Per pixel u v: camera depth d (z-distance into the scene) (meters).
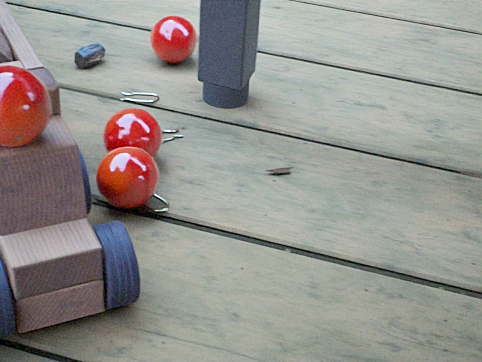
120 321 0.510
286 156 0.680
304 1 0.963
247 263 0.564
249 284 0.546
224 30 0.699
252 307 0.528
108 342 0.494
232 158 0.672
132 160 0.581
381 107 0.761
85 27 0.860
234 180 0.646
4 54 0.566
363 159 0.684
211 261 0.563
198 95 0.756
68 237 0.481
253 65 0.743
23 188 0.477
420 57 0.854
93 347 0.490
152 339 0.499
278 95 0.766
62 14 0.891
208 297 0.533
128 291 0.496
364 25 0.913
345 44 0.868
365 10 0.949
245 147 0.687
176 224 0.601
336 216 0.616
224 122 0.726
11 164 0.471
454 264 0.578
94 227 0.504
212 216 0.605
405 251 0.586
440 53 0.866
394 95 0.782
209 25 0.701
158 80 0.775
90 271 0.482
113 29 0.861
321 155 0.685
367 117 0.743
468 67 0.842
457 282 0.563
